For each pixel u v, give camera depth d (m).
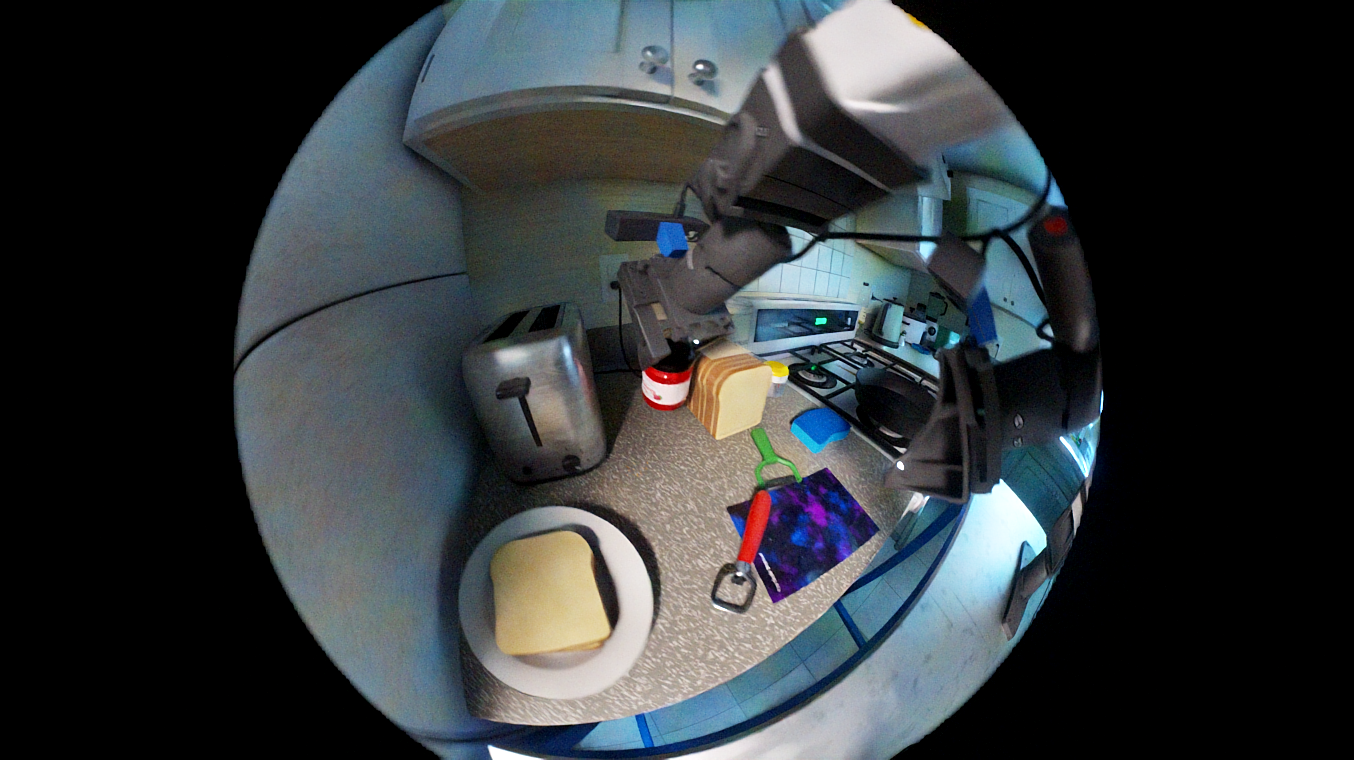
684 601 0.158
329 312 0.054
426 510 0.153
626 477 0.294
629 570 0.173
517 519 0.204
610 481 0.287
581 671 0.086
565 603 0.129
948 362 0.077
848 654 0.358
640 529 0.229
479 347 0.198
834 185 0.071
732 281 0.167
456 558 0.167
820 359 0.747
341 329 0.071
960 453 0.072
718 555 0.199
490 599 0.124
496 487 0.255
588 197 0.407
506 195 0.332
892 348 0.807
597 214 0.434
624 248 0.495
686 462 0.319
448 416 0.255
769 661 0.444
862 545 0.174
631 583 0.162
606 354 0.580
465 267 0.334
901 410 0.385
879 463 0.276
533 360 0.206
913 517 0.305
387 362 0.138
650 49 0.084
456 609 0.117
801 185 0.075
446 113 0.068
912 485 0.106
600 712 0.060
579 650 0.103
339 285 0.061
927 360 0.703
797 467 0.297
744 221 0.125
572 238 0.440
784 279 0.702
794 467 0.285
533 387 0.213
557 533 0.188
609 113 0.162
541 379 0.214
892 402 0.416
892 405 0.405
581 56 0.084
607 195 0.419
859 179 0.065
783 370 0.439
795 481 0.269
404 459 0.143
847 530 0.196
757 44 0.100
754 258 0.140
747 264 0.147
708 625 0.136
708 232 0.158
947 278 0.056
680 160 0.316
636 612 0.138
